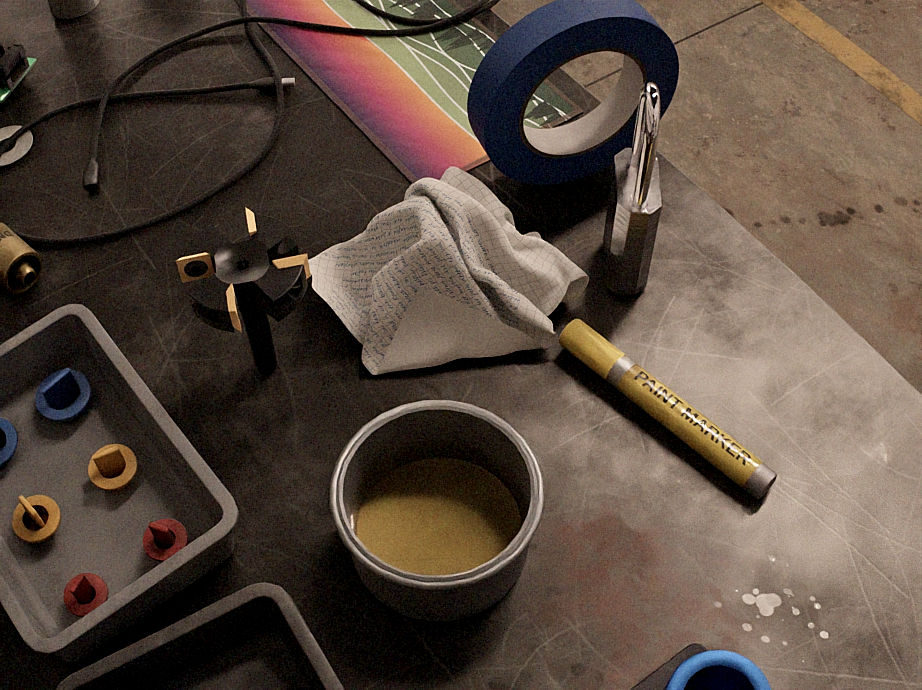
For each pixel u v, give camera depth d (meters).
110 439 0.574
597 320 0.628
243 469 0.571
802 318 0.631
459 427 0.539
